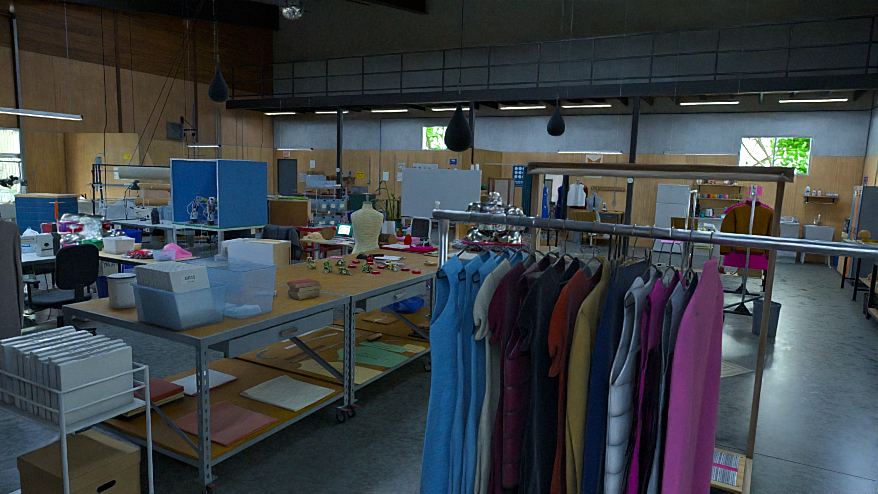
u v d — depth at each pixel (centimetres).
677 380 130.4
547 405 170.3
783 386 496.1
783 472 348.0
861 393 485.7
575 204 1516.3
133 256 606.3
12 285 449.2
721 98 1354.2
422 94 1495.4
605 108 1482.9
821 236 1238.9
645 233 153.2
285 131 2007.5
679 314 140.8
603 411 144.8
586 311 143.9
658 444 139.3
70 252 515.3
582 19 1486.1
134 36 1548.0
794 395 475.8
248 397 371.6
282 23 1961.3
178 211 852.1
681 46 1382.7
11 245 446.2
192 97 1727.0
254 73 1931.5
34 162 1359.8
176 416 340.6
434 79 1708.6
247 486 312.8
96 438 265.4
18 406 242.1
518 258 190.0
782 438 394.5
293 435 374.2
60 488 231.8
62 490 231.2
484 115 1644.9
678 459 133.0
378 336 508.8
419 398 442.4
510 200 1486.2
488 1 1602.1
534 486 165.8
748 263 760.4
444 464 186.4
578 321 144.0
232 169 806.7
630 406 145.9
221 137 1829.8
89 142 1365.2
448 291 186.4
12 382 246.9
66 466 223.9
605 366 144.1
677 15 1379.6
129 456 252.4
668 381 140.9
